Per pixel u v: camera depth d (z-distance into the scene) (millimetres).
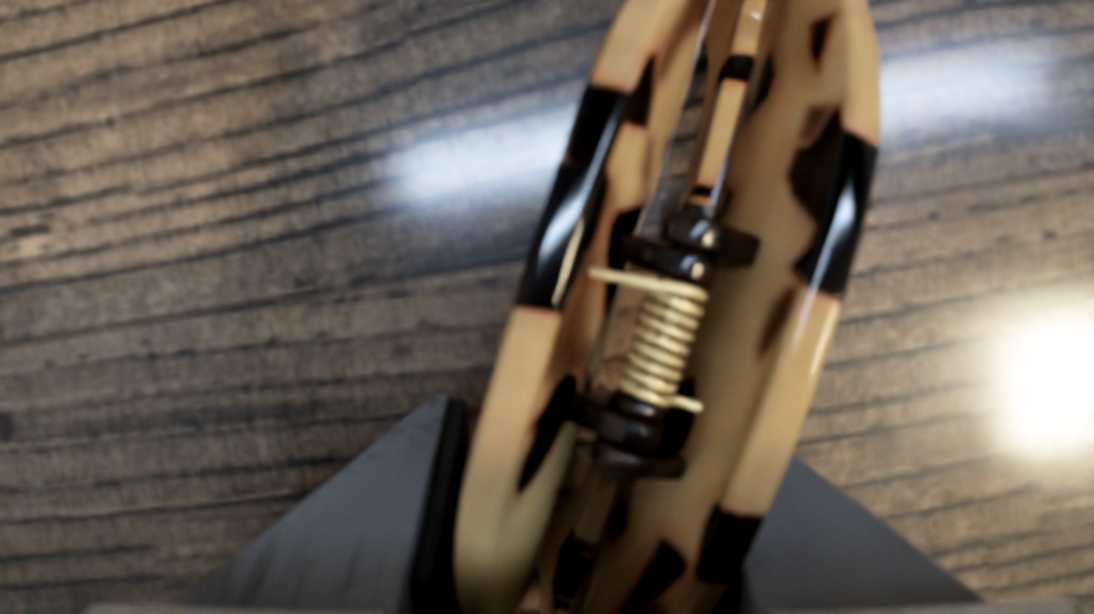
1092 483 119
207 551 124
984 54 114
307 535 73
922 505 120
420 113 118
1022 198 116
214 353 122
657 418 65
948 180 116
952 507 120
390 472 81
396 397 121
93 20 118
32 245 121
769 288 65
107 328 122
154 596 125
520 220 119
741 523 64
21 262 122
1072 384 118
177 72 118
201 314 121
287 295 121
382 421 122
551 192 62
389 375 121
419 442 86
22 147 120
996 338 118
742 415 65
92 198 120
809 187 64
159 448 123
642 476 65
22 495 125
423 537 75
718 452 66
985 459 119
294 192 119
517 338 63
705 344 70
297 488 123
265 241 120
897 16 114
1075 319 117
